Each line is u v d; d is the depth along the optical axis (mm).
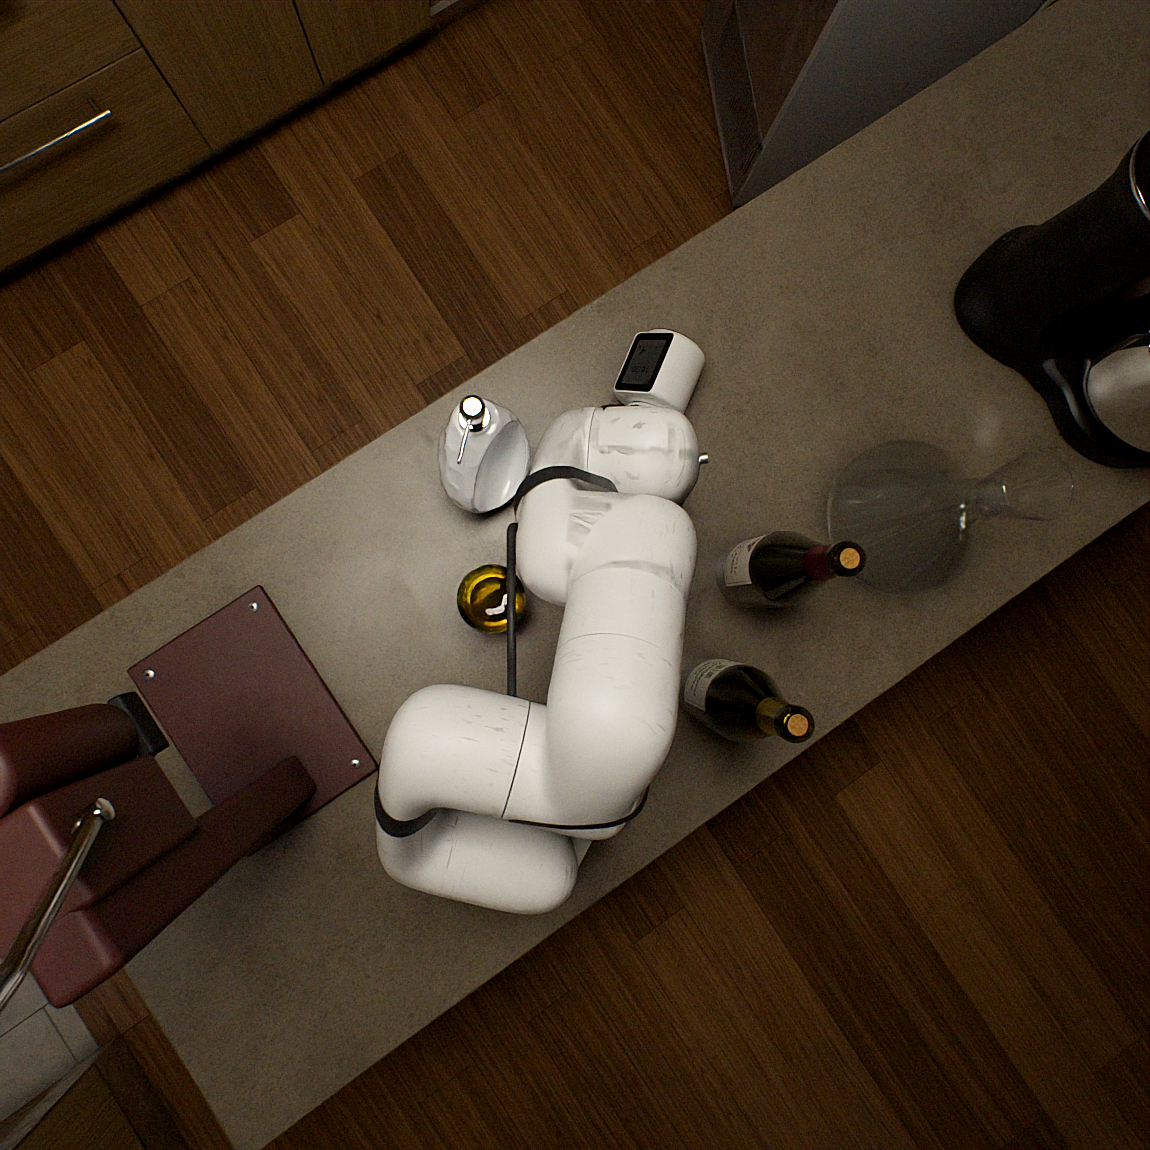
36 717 513
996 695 1918
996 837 1892
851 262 997
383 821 547
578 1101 1780
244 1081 876
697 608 950
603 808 464
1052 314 909
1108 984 1884
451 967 900
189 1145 1718
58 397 1813
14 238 1650
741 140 1879
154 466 1817
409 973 896
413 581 929
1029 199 1020
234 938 886
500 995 1785
